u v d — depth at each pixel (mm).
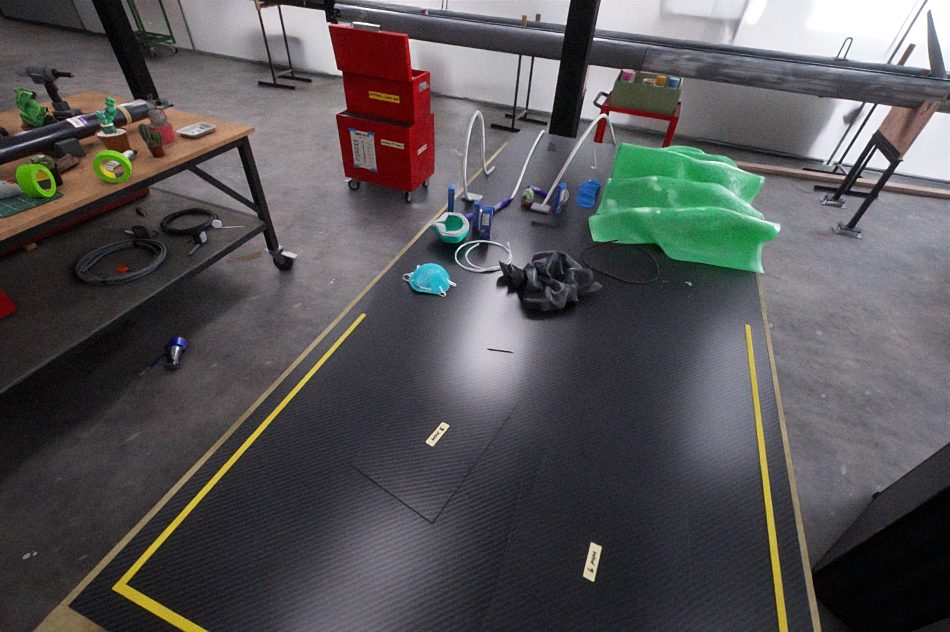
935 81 3176
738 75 3538
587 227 1580
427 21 4015
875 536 1396
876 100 3340
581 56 3138
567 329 1172
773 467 896
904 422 2286
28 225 1603
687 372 1078
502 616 670
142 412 2091
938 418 2317
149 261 2343
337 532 757
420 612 677
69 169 1915
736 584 730
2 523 1696
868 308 2994
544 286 1291
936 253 3589
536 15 4752
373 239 3311
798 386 2432
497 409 962
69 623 726
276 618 662
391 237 3345
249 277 2894
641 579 718
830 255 3482
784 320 2852
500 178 1847
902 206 4216
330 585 697
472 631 662
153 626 647
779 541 786
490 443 902
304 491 808
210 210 2720
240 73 6392
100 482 1832
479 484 835
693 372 1080
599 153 2112
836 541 1779
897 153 3345
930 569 1299
